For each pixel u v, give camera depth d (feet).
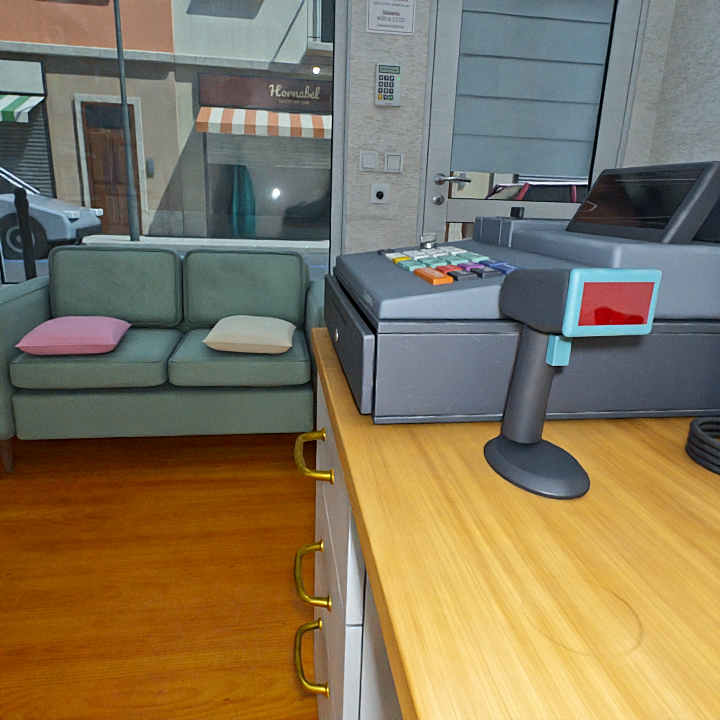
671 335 1.760
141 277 6.874
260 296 7.114
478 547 1.136
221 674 3.728
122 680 3.655
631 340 1.744
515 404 1.477
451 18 7.447
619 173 2.196
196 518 5.502
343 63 7.741
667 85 7.966
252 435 7.443
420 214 8.134
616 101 8.082
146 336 6.620
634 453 1.599
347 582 1.829
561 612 0.963
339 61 7.726
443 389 1.698
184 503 5.759
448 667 0.841
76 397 5.983
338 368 2.293
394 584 1.018
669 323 1.751
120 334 6.190
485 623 0.932
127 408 6.094
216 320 7.132
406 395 1.685
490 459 1.487
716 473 1.487
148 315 6.969
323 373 2.252
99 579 4.593
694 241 1.950
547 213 8.412
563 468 1.403
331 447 2.316
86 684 3.616
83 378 5.833
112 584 4.540
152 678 3.679
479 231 2.811
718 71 7.050
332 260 8.500
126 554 4.920
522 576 1.053
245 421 6.337
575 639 0.904
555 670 0.843
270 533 5.302
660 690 0.814
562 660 0.862
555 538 1.177
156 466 6.511
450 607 0.965
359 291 2.032
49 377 5.779
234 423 6.325
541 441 1.559
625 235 1.971
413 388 1.682
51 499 5.743
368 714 1.994
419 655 0.861
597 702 0.791
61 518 5.420
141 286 6.896
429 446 1.595
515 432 1.497
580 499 1.337
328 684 2.549
